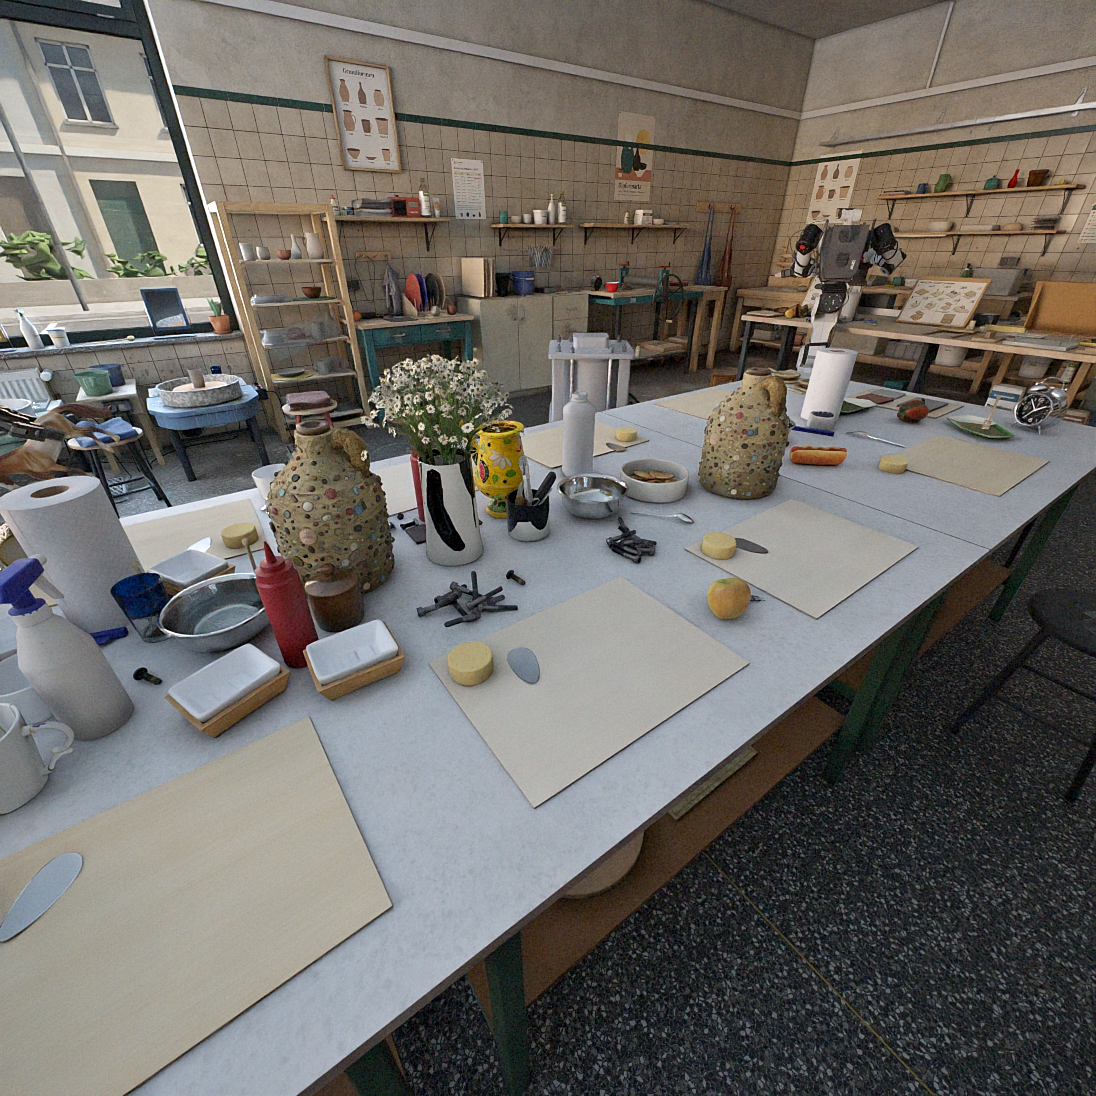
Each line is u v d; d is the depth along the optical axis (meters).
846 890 1.220
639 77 4.833
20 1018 0.424
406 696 0.727
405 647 0.815
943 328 3.412
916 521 1.170
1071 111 4.490
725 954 1.112
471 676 0.728
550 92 4.432
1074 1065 0.960
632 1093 0.931
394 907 0.497
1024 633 2.010
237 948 0.465
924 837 1.327
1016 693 1.745
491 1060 0.970
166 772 0.625
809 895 1.211
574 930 0.965
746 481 1.242
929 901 1.199
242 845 0.544
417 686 0.743
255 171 3.541
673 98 5.125
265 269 3.804
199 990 0.439
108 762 0.637
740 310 6.855
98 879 0.516
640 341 6.226
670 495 1.245
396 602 0.917
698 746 0.653
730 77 5.401
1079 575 2.354
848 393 2.148
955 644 1.958
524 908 0.495
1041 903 1.194
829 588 0.940
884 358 5.684
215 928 0.479
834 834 1.335
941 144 5.237
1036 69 4.564
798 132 6.255
